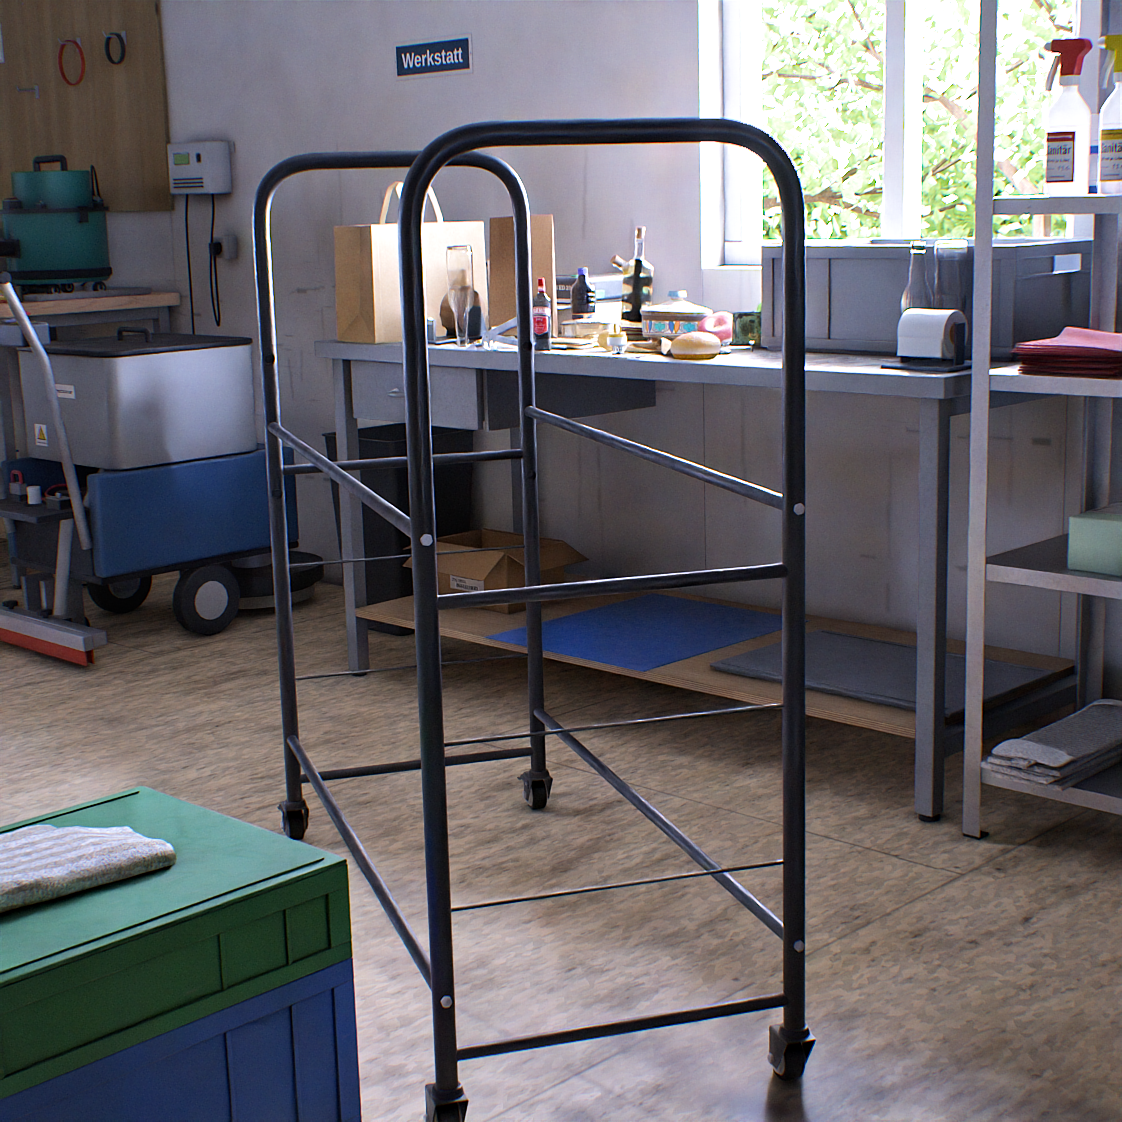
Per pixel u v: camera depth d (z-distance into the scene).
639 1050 2.560
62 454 4.735
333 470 2.659
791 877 2.373
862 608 4.305
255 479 5.133
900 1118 2.354
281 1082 1.971
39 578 5.007
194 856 2.015
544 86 4.740
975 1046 2.544
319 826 3.515
